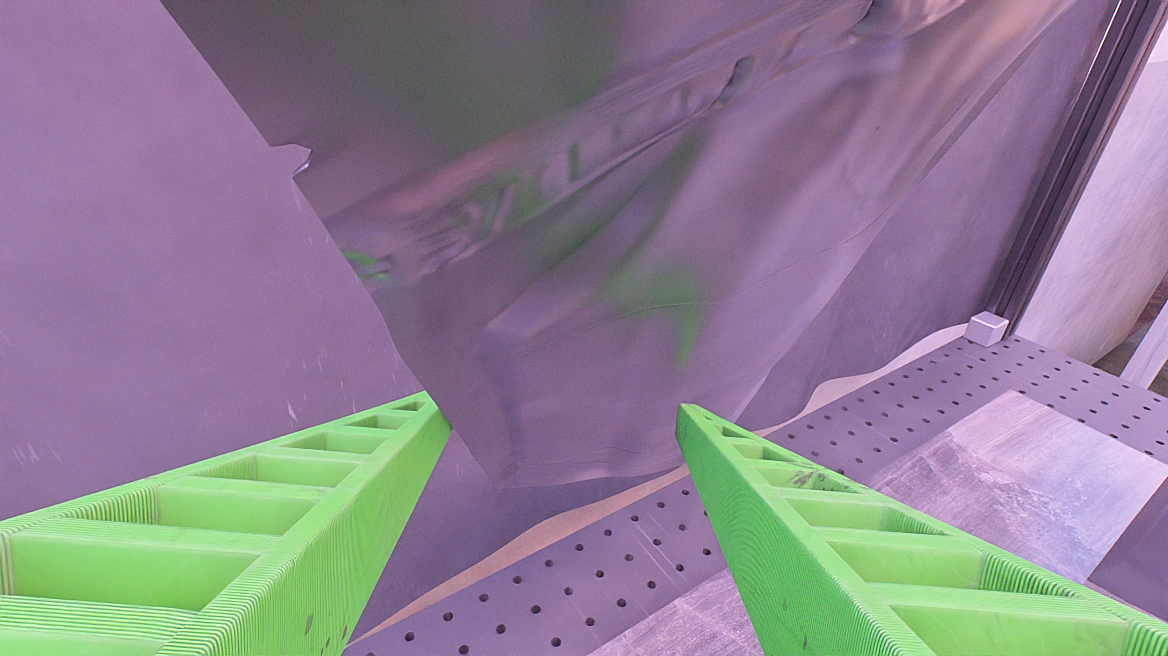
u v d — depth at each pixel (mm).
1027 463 494
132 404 236
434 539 371
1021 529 435
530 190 60
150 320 224
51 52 177
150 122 197
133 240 209
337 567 62
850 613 53
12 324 207
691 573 404
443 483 353
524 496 413
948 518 443
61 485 240
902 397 574
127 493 62
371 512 73
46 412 225
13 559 53
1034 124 565
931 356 636
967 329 663
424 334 77
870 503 79
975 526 437
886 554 66
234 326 240
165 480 66
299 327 256
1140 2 503
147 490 64
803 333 489
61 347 216
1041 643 54
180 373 238
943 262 589
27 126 183
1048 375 609
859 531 68
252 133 215
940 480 476
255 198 224
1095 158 566
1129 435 530
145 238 211
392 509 83
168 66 193
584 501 451
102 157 194
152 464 251
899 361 991
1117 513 449
